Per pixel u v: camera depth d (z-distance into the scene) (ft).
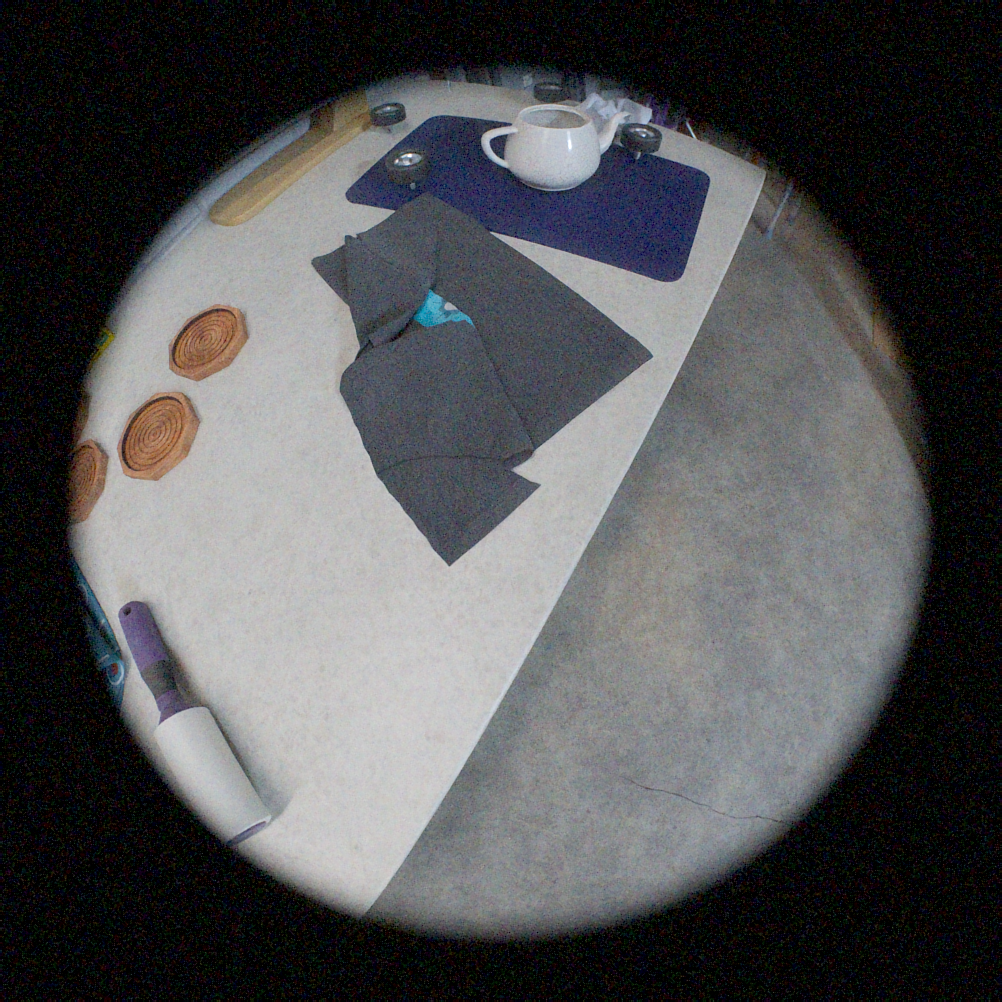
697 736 2.970
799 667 3.097
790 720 2.959
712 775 2.862
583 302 1.337
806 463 3.712
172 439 1.194
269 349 1.329
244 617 1.027
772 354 4.157
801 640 3.170
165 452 1.177
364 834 0.848
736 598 3.318
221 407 1.257
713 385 4.031
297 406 1.243
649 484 3.689
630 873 2.639
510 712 3.092
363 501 1.128
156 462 1.170
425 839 2.784
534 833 2.783
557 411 1.196
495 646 0.989
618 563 3.457
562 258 1.423
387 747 0.917
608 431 1.177
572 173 1.412
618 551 3.491
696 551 3.467
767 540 3.474
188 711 0.842
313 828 0.851
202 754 0.786
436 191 1.574
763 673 3.102
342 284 1.381
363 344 1.221
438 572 1.055
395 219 1.524
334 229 1.536
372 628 1.012
